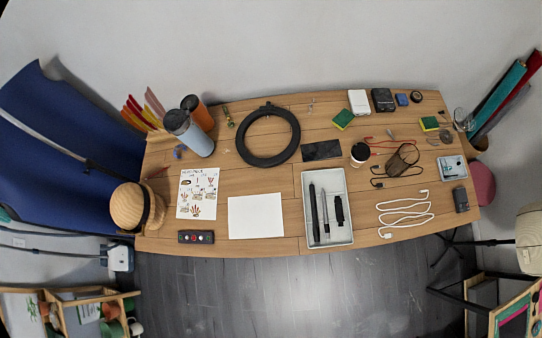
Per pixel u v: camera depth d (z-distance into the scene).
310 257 1.302
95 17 0.246
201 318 1.105
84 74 0.396
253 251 0.614
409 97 0.828
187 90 0.709
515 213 0.903
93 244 0.976
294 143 0.717
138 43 0.420
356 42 0.619
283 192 0.683
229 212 0.655
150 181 0.687
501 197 1.040
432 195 0.680
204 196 0.672
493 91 0.868
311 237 0.630
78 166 0.417
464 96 0.934
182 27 0.439
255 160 0.695
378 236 0.634
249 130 0.763
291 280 1.245
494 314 0.507
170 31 0.435
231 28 0.499
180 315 1.093
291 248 0.621
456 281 1.209
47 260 0.439
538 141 0.704
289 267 1.276
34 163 0.206
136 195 0.492
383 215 0.658
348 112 0.764
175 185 0.684
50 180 0.280
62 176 0.339
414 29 0.554
